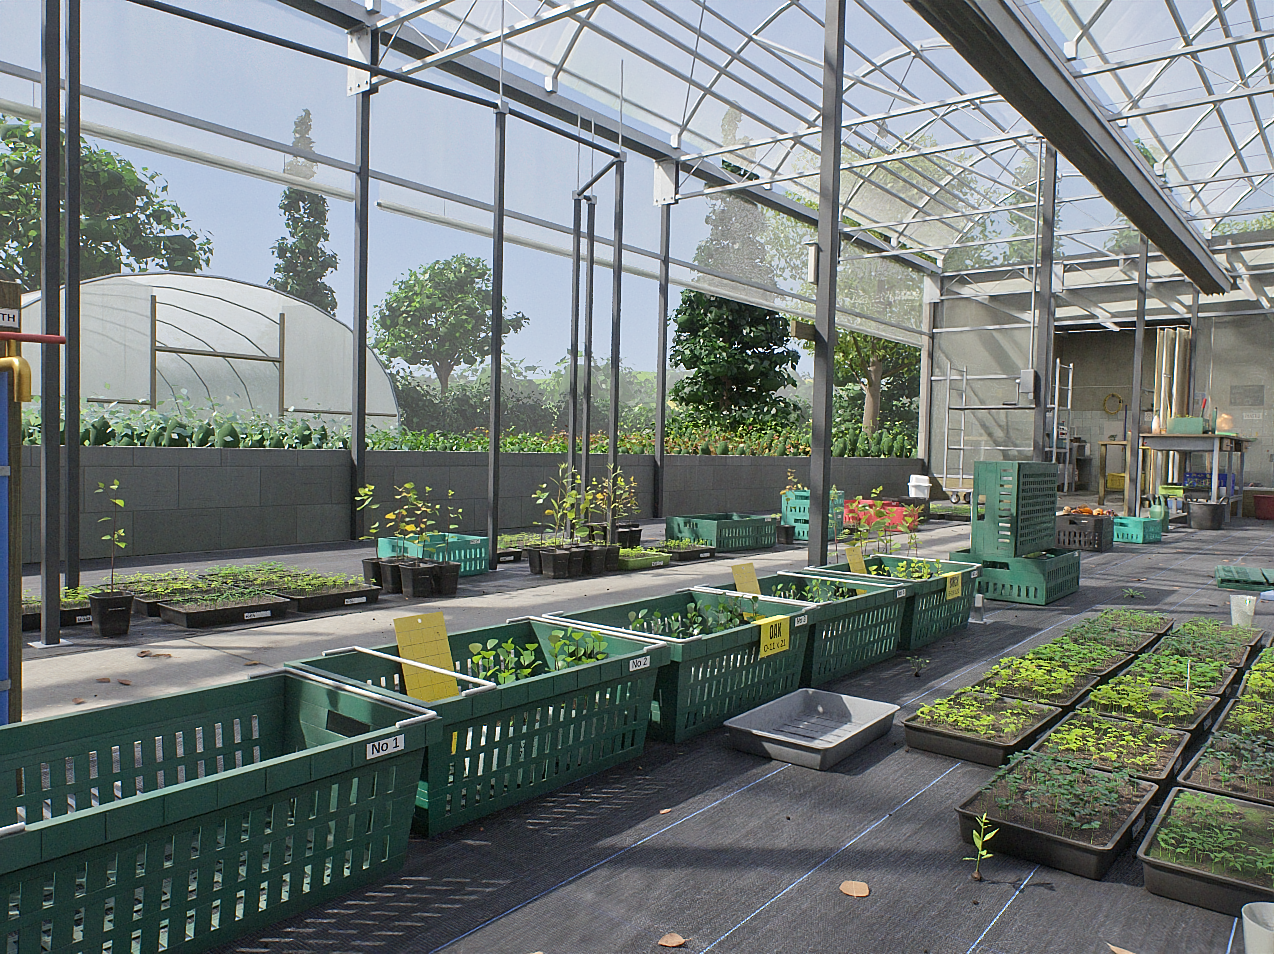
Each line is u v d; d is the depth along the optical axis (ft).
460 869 4.361
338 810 4.006
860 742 6.230
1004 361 49.282
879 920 3.988
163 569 13.813
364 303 18.216
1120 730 6.135
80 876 4.181
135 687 7.365
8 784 4.033
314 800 4.814
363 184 18.080
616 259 16.628
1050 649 8.550
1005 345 49.355
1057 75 15.610
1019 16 13.765
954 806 4.833
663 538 20.384
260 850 3.733
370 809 4.531
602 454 24.401
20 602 5.082
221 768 5.611
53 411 8.636
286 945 3.672
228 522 16.528
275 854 3.791
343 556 15.869
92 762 5.656
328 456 18.042
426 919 3.897
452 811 4.807
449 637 6.198
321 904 4.005
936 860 4.585
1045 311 19.485
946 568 10.985
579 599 12.091
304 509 17.688
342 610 10.878
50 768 4.164
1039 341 19.569
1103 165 19.589
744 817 5.062
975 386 46.006
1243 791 5.210
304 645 9.007
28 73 13.613
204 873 3.555
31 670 7.807
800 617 7.359
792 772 5.792
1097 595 13.569
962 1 12.543
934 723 6.392
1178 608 12.561
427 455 19.917
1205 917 4.084
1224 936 3.922
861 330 36.250
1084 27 18.968
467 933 3.793
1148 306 49.447
